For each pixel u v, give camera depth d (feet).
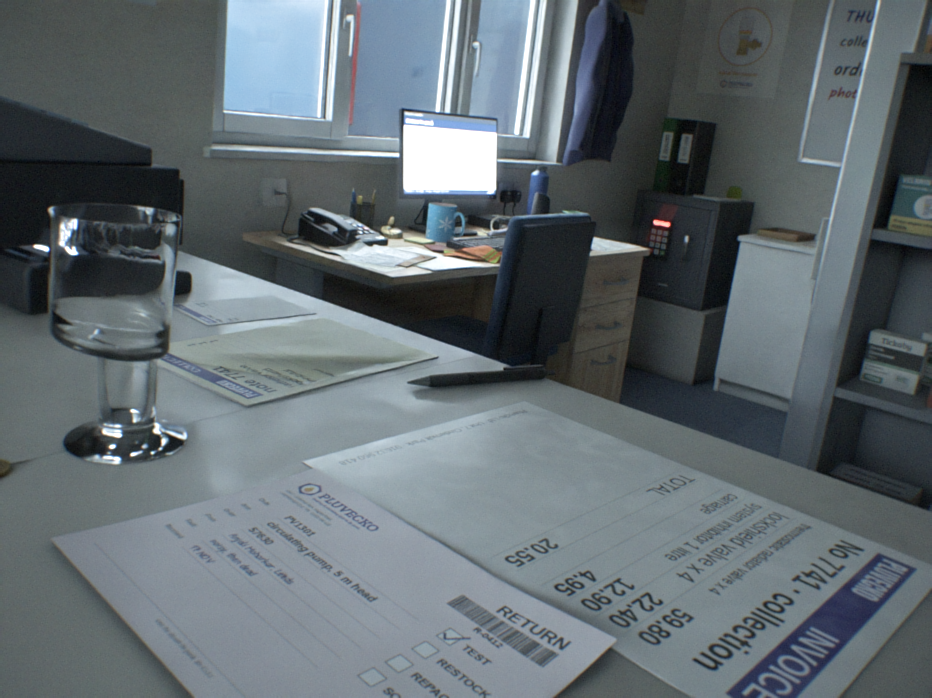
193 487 1.482
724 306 13.799
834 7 12.692
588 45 11.907
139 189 3.115
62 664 1.007
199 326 2.458
